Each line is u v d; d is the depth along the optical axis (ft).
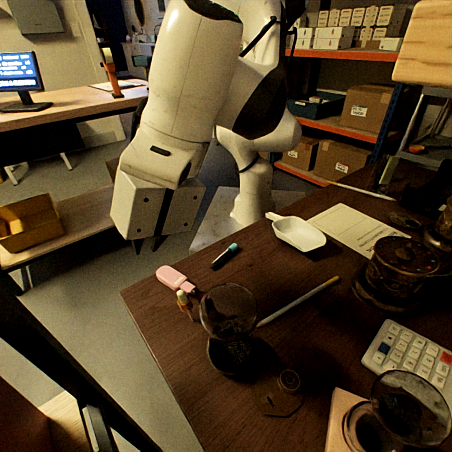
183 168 0.905
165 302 1.600
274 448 1.032
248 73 1.087
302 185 7.470
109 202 5.836
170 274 1.694
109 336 4.026
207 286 1.685
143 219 1.131
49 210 5.648
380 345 1.289
